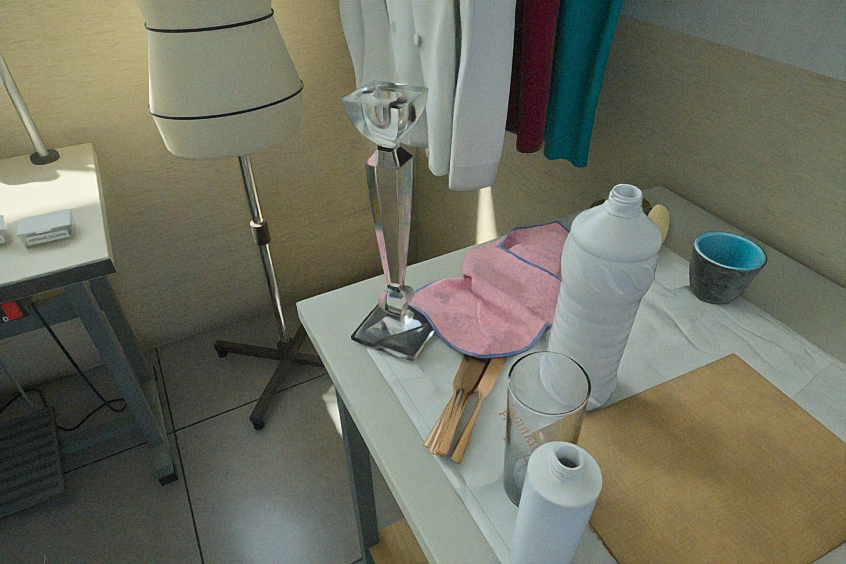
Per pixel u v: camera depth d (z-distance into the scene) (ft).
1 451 4.640
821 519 1.649
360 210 6.374
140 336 5.925
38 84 4.231
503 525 1.644
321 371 5.822
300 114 4.202
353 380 2.098
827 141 2.437
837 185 2.455
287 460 4.986
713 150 2.945
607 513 1.664
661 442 1.860
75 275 3.187
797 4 2.379
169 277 5.692
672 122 3.119
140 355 5.221
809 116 2.471
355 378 2.106
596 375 1.843
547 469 1.263
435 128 2.860
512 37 2.480
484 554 1.586
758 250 2.344
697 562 1.551
